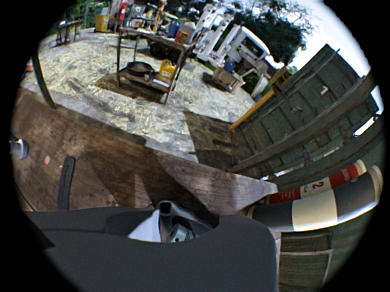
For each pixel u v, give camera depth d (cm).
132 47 191.0
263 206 16.0
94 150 10.8
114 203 9.5
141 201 11.3
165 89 120.1
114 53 147.7
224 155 145.6
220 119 187.1
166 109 137.0
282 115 133.4
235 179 20.2
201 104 182.1
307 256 38.2
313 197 8.7
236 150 164.5
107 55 135.4
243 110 268.3
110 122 90.6
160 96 144.2
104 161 11.0
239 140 183.1
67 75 72.8
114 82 115.7
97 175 9.8
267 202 20.7
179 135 125.6
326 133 77.3
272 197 20.4
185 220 10.3
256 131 177.4
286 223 10.1
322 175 74.4
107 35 184.2
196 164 17.7
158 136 111.4
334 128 65.5
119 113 100.2
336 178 8.5
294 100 112.9
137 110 114.3
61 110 59.5
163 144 109.9
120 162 12.1
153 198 12.1
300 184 99.2
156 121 120.1
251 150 187.8
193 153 122.6
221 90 265.8
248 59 418.0
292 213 10.0
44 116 6.2
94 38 146.5
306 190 13.6
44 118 6.2
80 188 7.8
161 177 14.0
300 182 101.1
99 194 9.0
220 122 182.1
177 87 175.8
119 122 95.9
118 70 94.7
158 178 13.7
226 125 186.9
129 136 95.3
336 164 59.7
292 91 112.7
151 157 14.7
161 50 197.6
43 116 6.0
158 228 7.9
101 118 86.7
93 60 112.0
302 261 40.7
